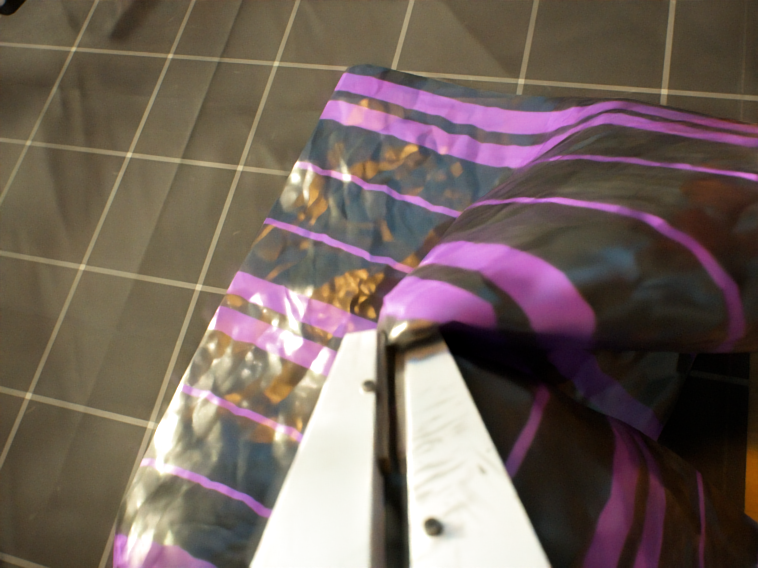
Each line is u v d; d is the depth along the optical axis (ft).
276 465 0.843
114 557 0.847
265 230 1.012
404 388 0.357
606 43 1.035
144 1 1.270
